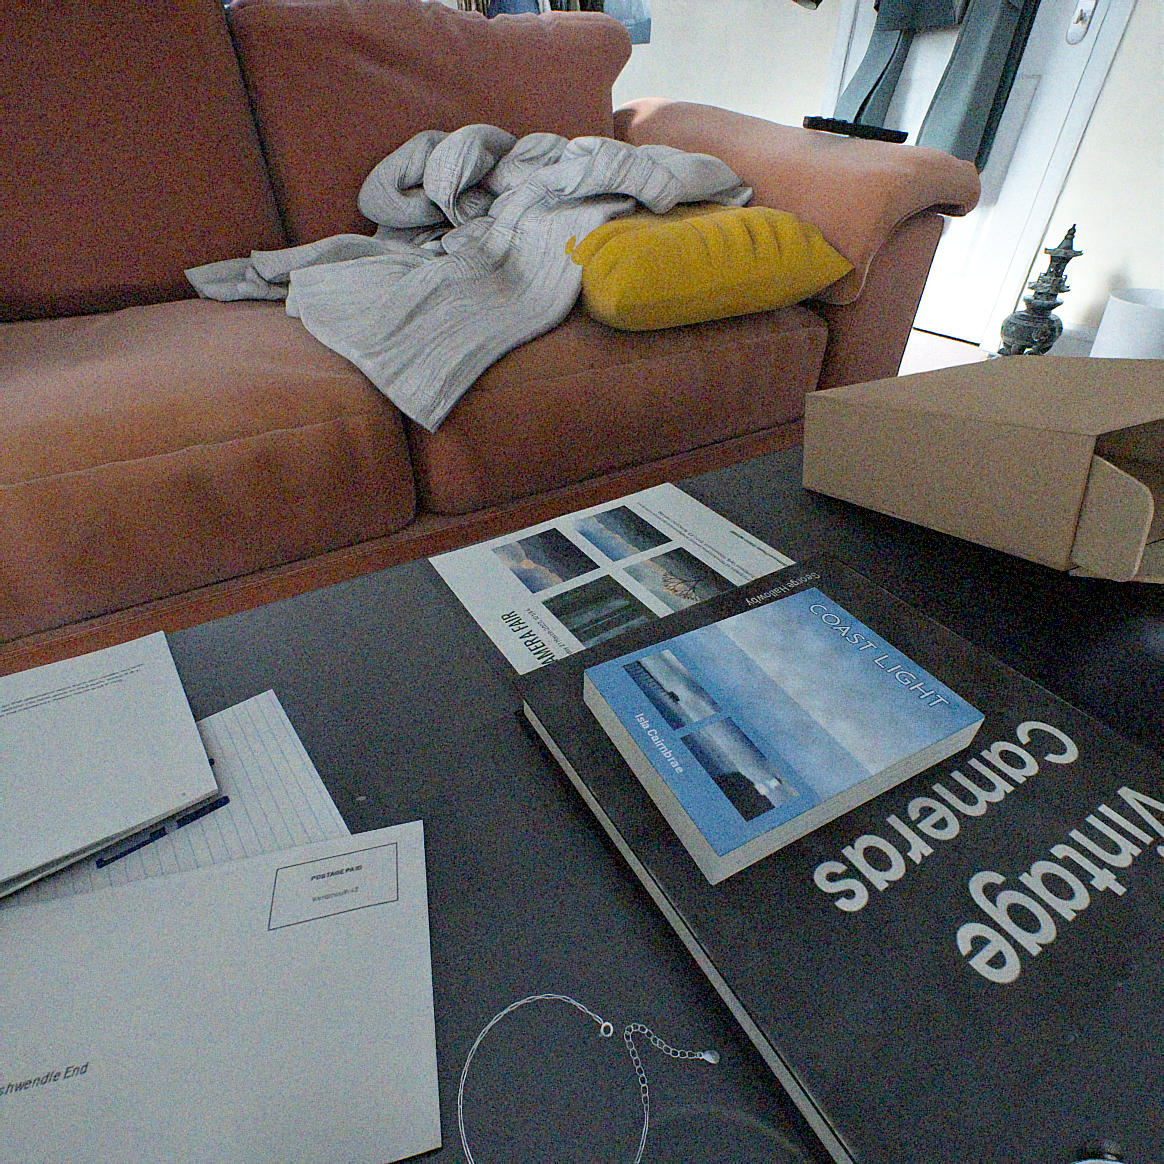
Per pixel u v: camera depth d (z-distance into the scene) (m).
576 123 1.295
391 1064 0.203
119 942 0.231
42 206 0.945
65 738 0.298
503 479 0.927
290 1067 0.202
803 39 2.494
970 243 2.258
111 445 0.678
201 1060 0.203
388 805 0.281
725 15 2.728
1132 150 1.840
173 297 1.072
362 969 0.224
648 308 0.877
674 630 0.337
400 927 0.236
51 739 0.297
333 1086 0.198
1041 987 0.202
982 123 2.020
